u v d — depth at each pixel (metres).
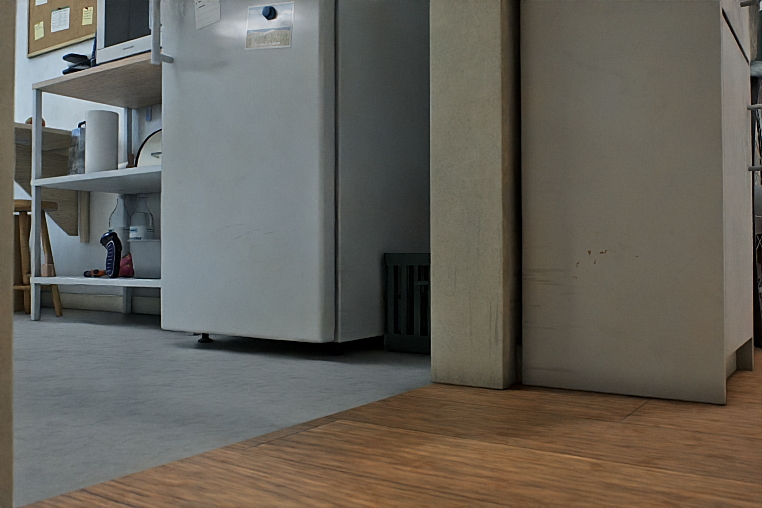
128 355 1.626
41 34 3.313
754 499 0.643
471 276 1.227
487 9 1.215
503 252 1.197
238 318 1.664
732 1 1.192
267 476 0.720
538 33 1.236
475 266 1.222
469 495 0.661
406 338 1.659
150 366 1.459
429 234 1.915
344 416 0.996
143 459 0.780
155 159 2.338
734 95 1.192
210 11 1.731
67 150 3.110
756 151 4.735
